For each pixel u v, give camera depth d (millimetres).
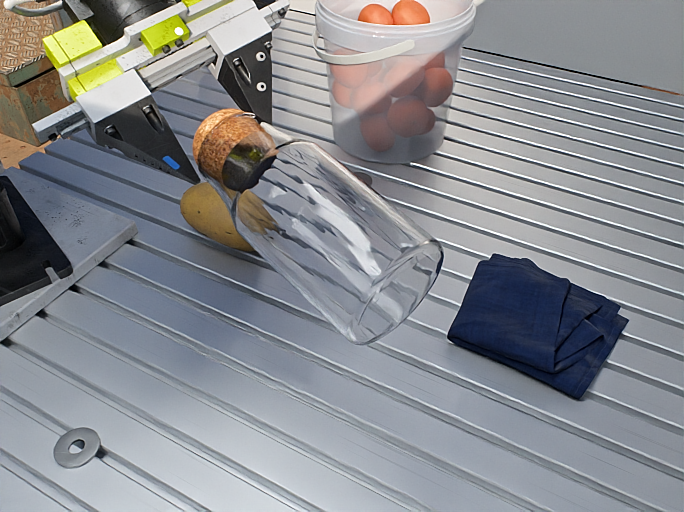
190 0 463
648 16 920
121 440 517
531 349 549
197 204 675
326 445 513
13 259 641
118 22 418
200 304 635
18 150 2199
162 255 697
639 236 710
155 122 425
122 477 493
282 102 943
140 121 417
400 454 507
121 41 416
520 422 529
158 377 579
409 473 495
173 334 610
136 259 682
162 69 434
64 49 400
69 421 531
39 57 2076
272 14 470
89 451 506
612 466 499
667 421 531
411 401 551
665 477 492
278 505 476
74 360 579
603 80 995
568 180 792
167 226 735
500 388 555
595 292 644
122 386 557
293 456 506
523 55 1046
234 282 657
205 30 436
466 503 477
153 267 673
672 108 928
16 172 806
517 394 550
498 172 814
